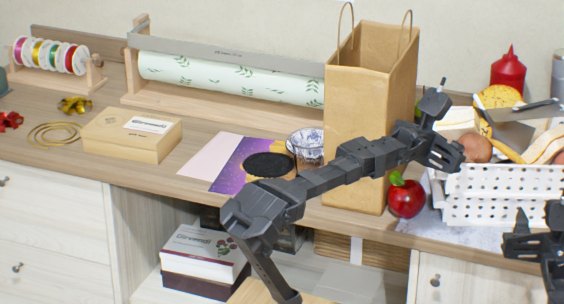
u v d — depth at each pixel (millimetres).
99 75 2428
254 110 2283
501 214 1851
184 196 2003
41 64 2423
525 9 2107
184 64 2250
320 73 2111
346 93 1795
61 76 2467
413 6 2203
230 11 2394
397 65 1797
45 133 2207
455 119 1876
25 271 2343
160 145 2071
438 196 1858
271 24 2367
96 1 2535
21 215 2256
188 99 2337
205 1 2408
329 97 1806
